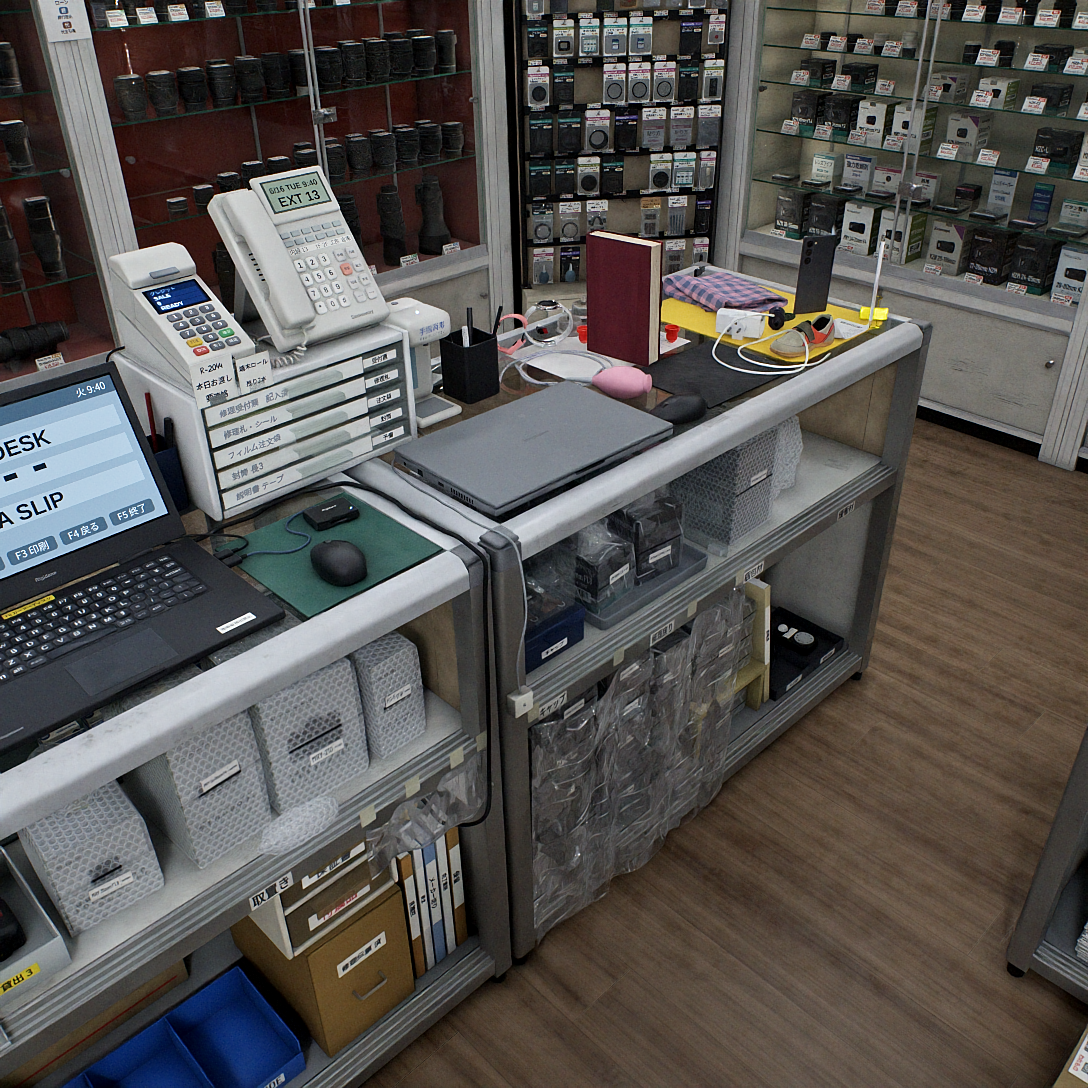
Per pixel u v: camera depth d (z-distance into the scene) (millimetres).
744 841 2124
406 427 1650
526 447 1580
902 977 1851
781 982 1848
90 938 1248
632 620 1779
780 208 4010
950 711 2445
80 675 1147
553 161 3866
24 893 1301
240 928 1753
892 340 1994
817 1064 1716
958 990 1826
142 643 1195
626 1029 1777
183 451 1440
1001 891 2005
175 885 1314
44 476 1287
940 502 3272
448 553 1373
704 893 2015
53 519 1292
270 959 1682
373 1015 1689
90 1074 1571
